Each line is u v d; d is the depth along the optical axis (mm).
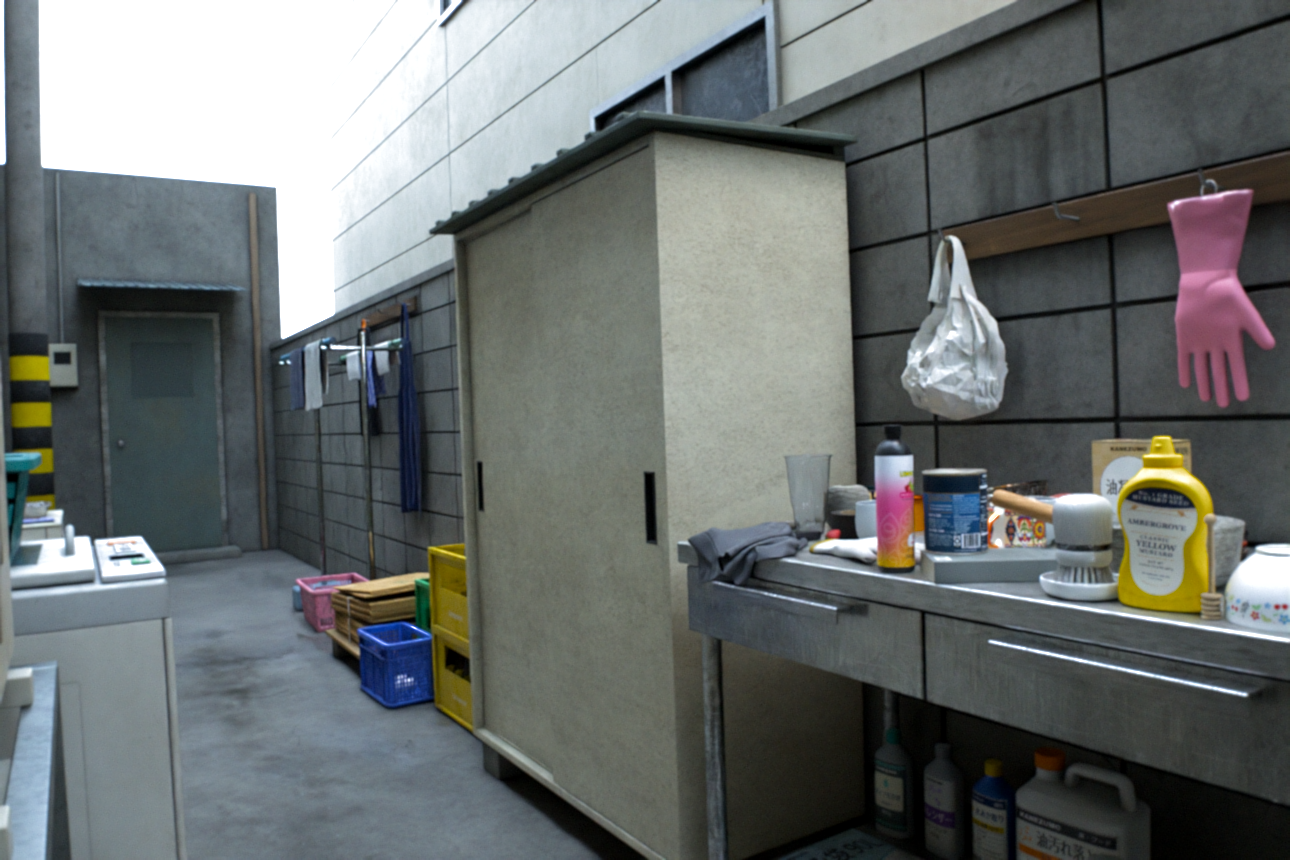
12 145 6113
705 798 1862
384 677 3388
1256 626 897
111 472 7300
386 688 3359
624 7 3932
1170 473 987
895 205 1999
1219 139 1424
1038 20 1686
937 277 1818
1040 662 1055
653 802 1912
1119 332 1581
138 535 7400
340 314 5926
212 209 7760
